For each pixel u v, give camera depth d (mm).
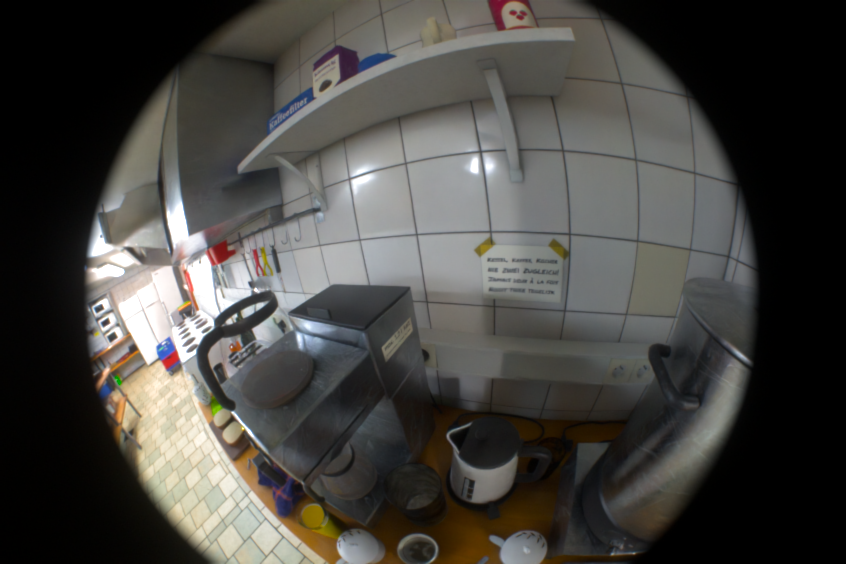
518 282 463
